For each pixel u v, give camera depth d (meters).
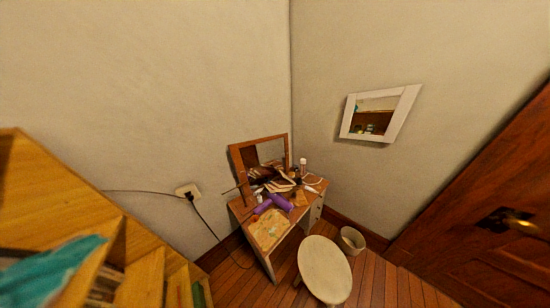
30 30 0.237
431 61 0.392
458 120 0.400
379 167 0.632
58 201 0.288
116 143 0.357
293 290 0.689
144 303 0.336
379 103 0.520
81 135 0.312
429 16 0.364
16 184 0.247
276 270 0.781
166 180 0.476
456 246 0.535
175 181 0.500
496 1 0.293
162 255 0.453
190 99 0.453
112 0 0.287
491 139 0.367
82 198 0.312
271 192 0.677
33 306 0.174
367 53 0.493
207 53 0.449
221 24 0.453
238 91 0.578
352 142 0.682
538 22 0.272
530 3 0.270
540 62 0.286
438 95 0.409
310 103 0.778
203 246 0.708
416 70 0.421
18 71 0.240
